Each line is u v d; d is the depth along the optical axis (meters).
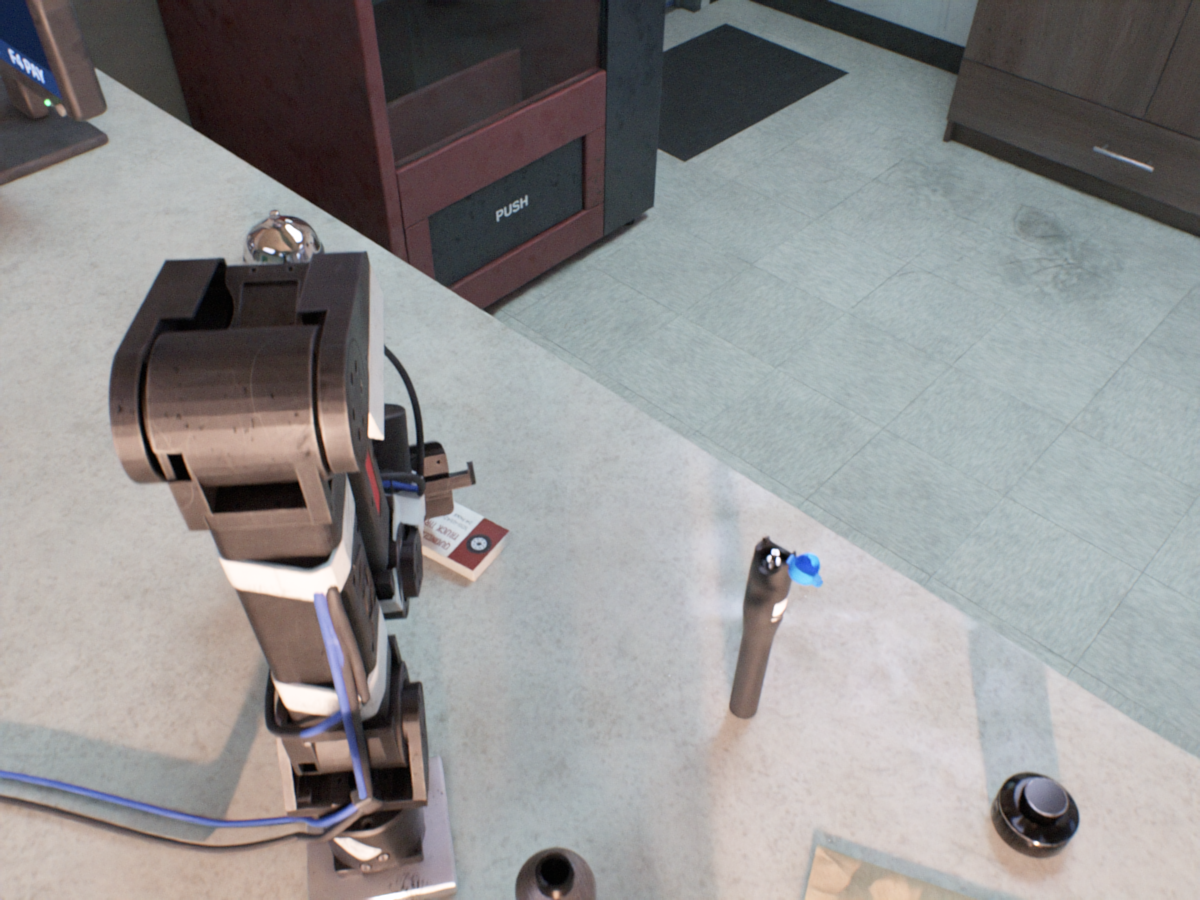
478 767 0.720
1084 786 0.715
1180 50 2.734
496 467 0.919
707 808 0.701
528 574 0.837
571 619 0.807
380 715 0.566
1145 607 2.083
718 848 0.682
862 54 3.789
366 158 2.184
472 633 0.797
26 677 0.767
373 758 0.591
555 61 2.651
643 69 2.643
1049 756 0.730
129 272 1.114
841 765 0.724
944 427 2.437
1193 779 0.719
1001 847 0.684
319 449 0.393
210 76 2.475
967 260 2.903
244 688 0.762
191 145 1.299
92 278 1.106
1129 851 0.683
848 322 2.707
